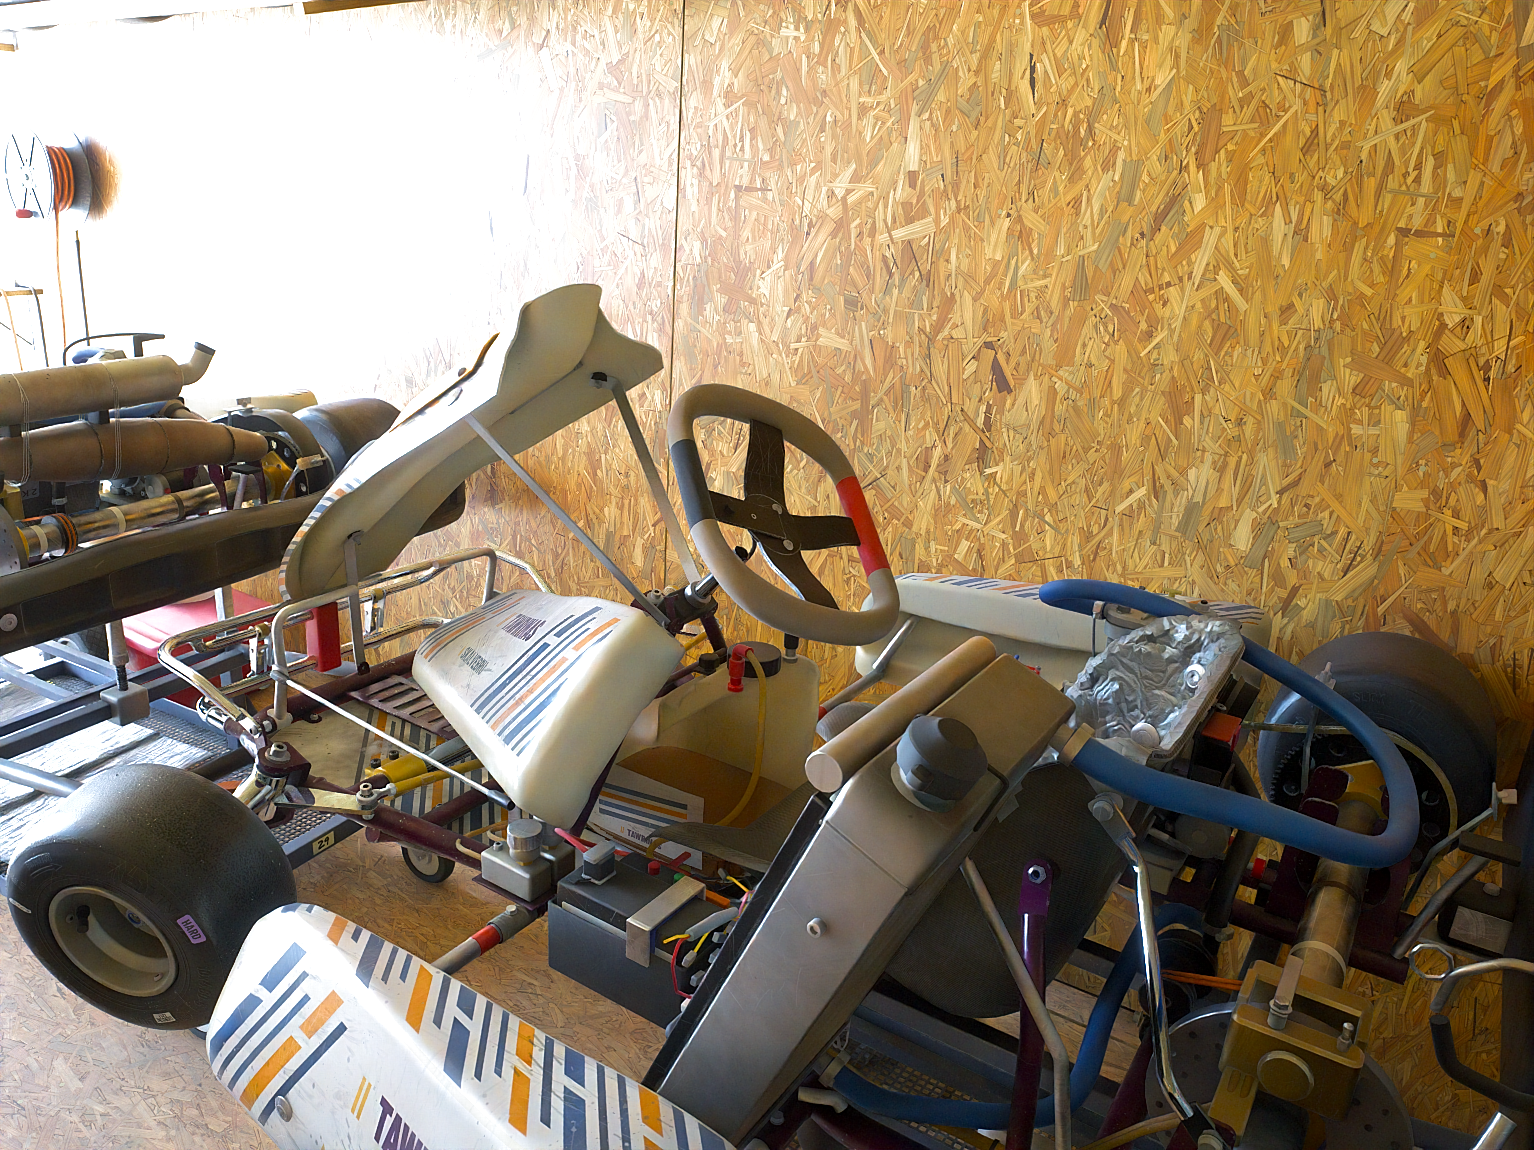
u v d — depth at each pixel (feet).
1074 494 5.819
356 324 8.627
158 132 9.555
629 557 7.630
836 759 2.000
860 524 4.147
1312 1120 2.750
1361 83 4.676
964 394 6.019
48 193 9.922
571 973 3.503
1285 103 4.853
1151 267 5.336
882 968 2.923
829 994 2.097
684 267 6.809
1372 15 4.592
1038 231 5.590
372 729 4.373
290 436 7.246
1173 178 5.183
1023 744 2.251
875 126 5.923
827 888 2.038
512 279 7.612
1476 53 4.427
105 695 6.724
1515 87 4.343
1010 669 2.479
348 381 8.845
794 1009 2.157
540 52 7.018
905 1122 5.016
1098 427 5.665
